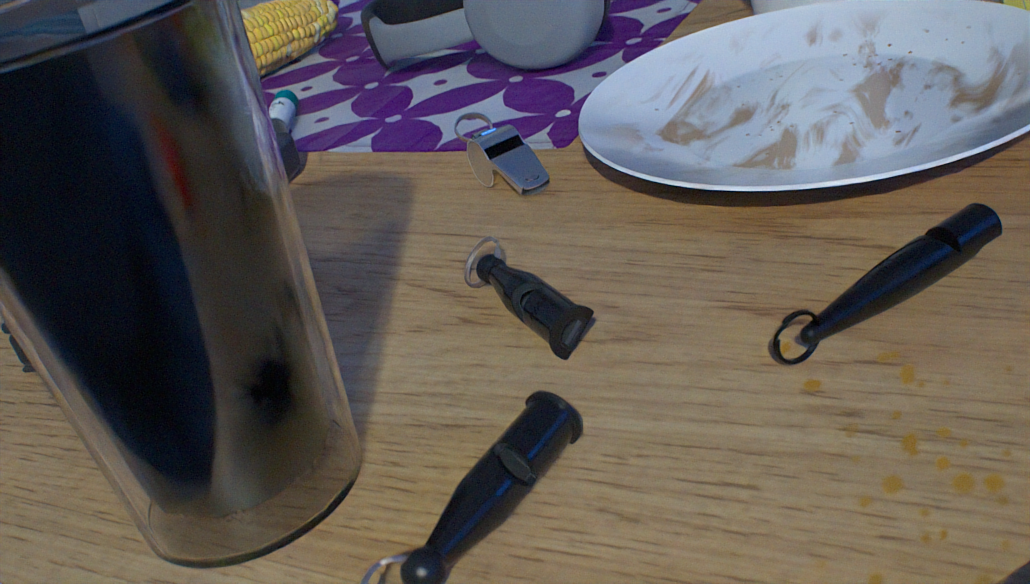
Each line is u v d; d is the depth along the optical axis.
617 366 0.321
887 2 0.508
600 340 0.336
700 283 0.353
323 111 0.609
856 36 0.498
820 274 0.341
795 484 0.260
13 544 0.311
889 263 0.311
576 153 0.474
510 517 0.273
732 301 0.339
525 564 0.257
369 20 0.619
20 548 0.308
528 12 0.553
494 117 0.536
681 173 0.401
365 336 0.372
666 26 0.604
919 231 0.351
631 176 0.439
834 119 0.430
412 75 0.631
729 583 0.237
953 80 0.438
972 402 0.272
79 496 0.325
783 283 0.341
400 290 0.396
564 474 0.283
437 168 0.495
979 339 0.294
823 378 0.294
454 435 0.309
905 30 0.487
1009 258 0.325
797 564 0.238
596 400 0.309
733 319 0.330
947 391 0.278
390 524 0.281
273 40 0.683
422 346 0.357
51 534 0.311
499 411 0.315
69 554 0.300
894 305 0.309
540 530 0.266
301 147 0.562
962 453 0.257
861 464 0.261
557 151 0.481
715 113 0.464
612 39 0.606
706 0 0.635
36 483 0.336
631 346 0.329
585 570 0.251
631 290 0.359
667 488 0.269
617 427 0.295
